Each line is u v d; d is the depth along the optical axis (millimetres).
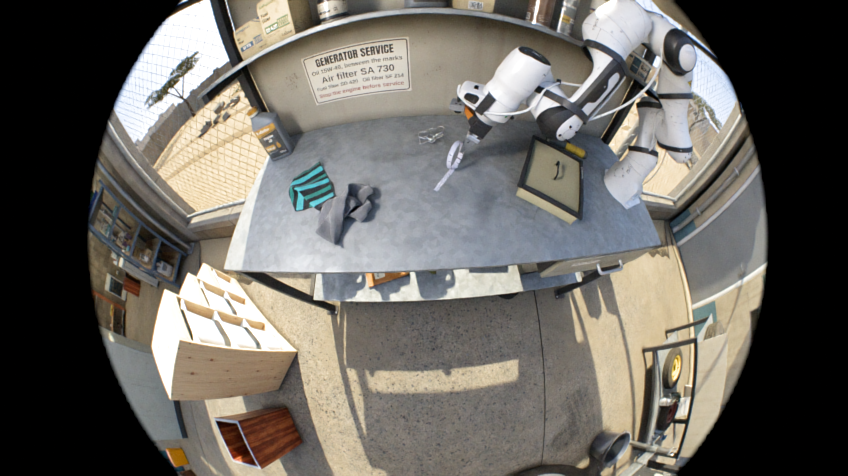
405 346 1115
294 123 633
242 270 426
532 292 1245
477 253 449
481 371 1039
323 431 821
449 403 955
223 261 1326
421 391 992
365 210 467
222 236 1412
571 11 196
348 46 416
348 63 471
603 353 998
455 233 472
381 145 614
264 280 591
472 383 1008
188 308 471
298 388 946
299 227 483
